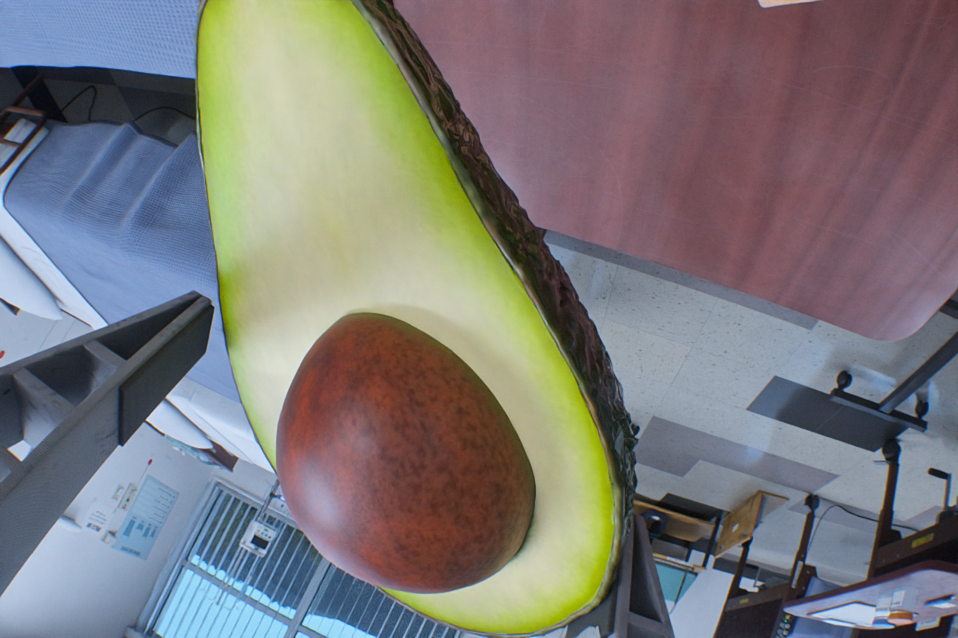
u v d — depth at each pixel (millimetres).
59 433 68
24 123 1439
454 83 353
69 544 3077
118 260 1236
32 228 1389
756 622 2475
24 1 522
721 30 249
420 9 313
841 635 2109
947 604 915
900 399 1492
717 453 2517
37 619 2819
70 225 1247
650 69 288
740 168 315
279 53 72
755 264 373
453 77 349
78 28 542
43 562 2855
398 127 69
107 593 3515
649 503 3443
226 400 2734
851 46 218
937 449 1743
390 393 74
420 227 74
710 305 1713
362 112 71
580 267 1831
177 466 4075
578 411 74
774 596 2408
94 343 83
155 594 4045
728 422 2247
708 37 256
